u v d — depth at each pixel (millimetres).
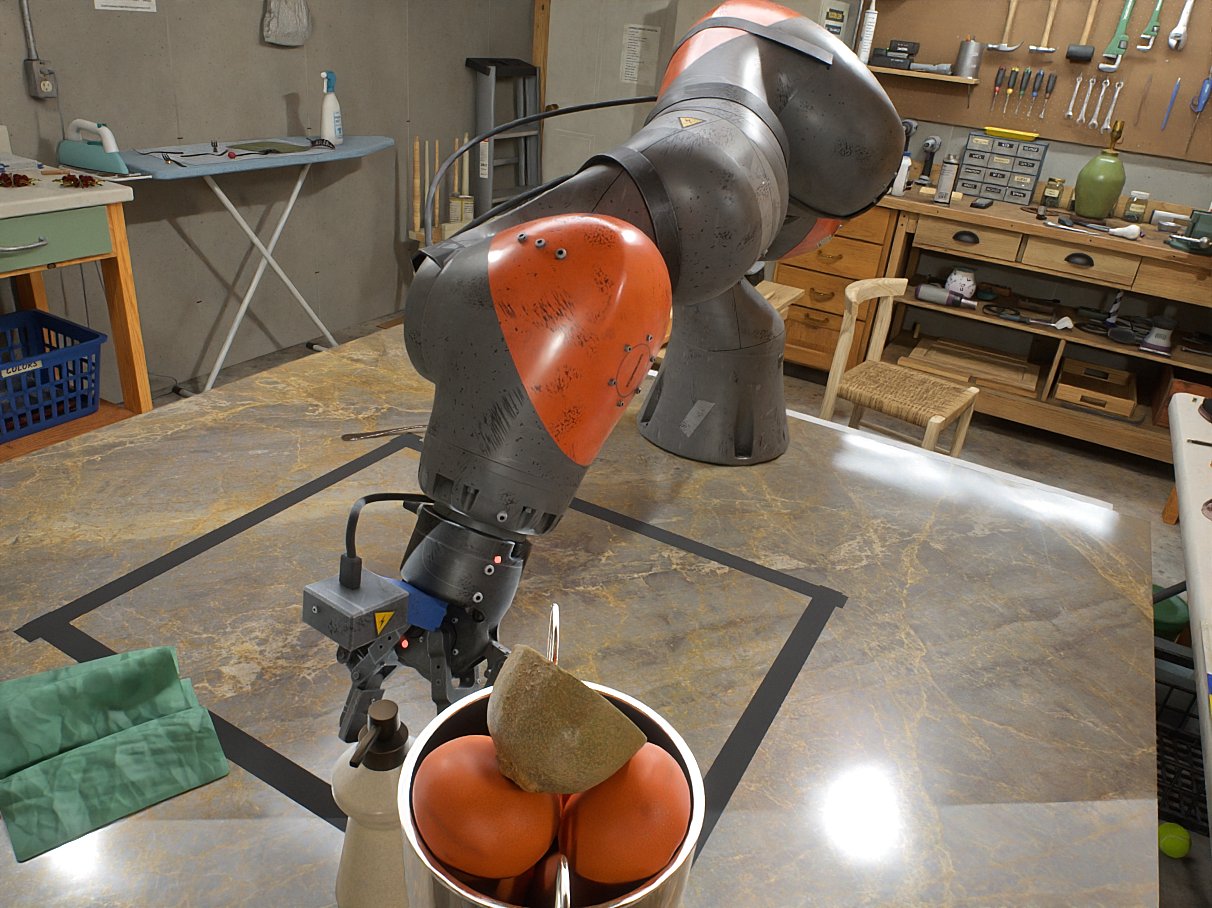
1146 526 1226
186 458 1137
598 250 500
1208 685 1118
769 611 961
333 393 1363
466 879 307
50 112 2675
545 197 618
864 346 3790
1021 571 1086
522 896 316
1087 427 3453
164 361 3301
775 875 658
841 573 1043
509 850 279
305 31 3320
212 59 3102
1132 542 1180
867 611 978
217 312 3448
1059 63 3544
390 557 983
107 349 3081
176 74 3000
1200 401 2120
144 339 3199
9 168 2406
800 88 731
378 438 1241
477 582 526
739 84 674
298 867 625
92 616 843
